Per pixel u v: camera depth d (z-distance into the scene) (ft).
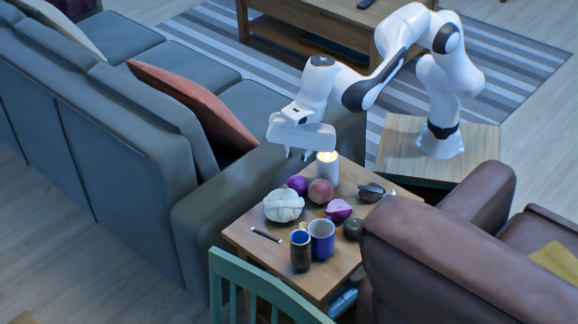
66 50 7.448
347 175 6.895
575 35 12.623
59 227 9.037
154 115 6.488
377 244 4.397
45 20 8.614
